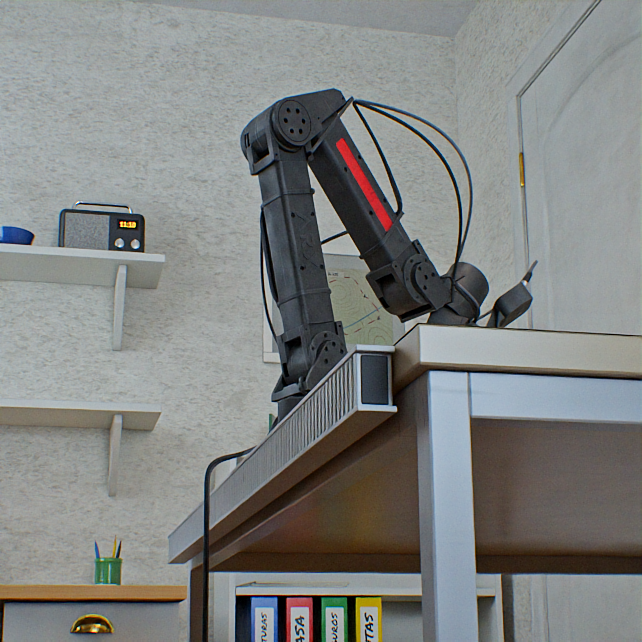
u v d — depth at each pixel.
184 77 3.856
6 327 3.540
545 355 0.829
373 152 3.948
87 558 3.440
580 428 0.858
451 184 3.987
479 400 0.820
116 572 3.302
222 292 3.718
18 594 2.715
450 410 0.814
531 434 1.055
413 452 1.137
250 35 3.945
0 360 3.514
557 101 3.239
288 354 1.434
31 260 3.400
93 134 3.741
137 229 3.554
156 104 3.813
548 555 2.211
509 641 3.404
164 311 3.661
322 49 3.994
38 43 3.769
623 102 2.861
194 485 3.558
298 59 3.965
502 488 1.373
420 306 1.529
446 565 0.788
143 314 3.644
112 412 3.317
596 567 2.228
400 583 3.612
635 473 1.277
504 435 1.058
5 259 3.390
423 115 4.023
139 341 3.622
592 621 2.905
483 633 3.450
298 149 1.446
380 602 3.291
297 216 1.430
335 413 0.909
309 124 1.448
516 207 3.461
